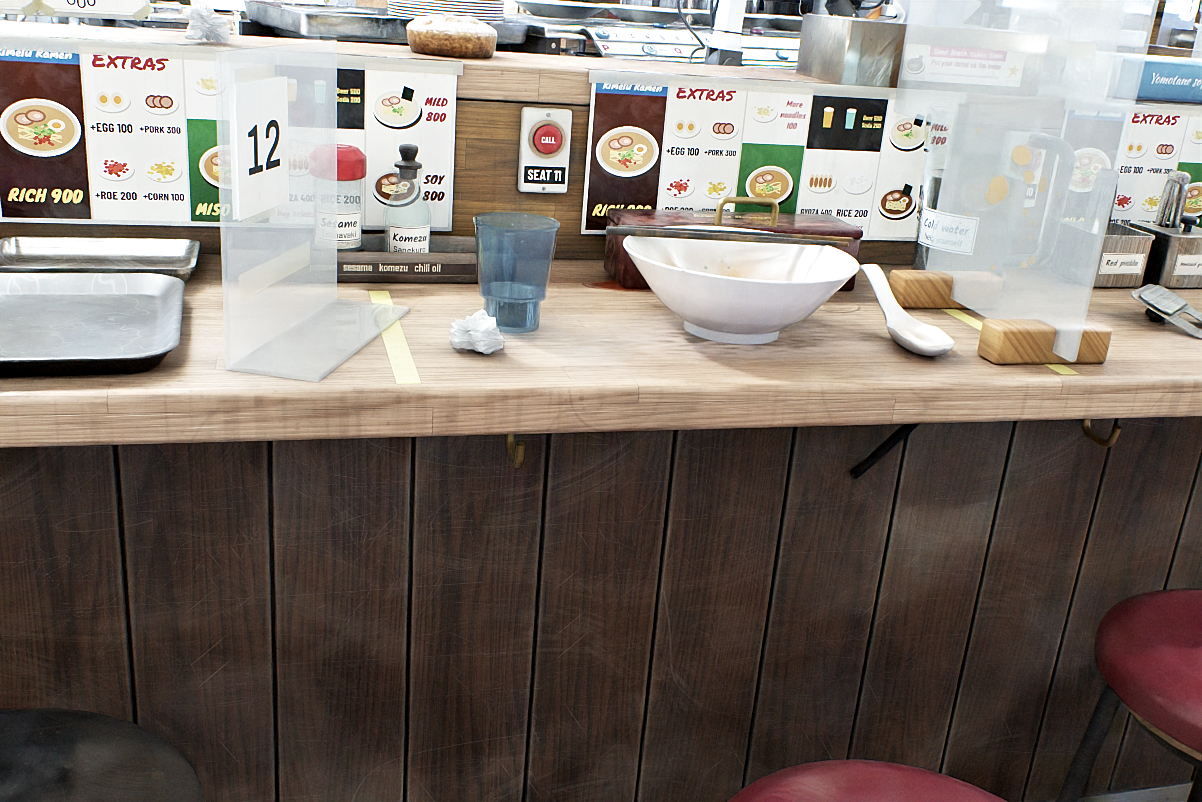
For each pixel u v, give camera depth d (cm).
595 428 90.2
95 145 110.5
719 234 107.6
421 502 126.4
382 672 132.6
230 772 132.1
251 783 133.4
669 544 136.5
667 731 146.2
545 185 122.3
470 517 128.6
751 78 126.9
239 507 121.3
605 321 105.8
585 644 138.4
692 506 135.5
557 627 136.6
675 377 92.5
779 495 138.0
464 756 139.6
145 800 84.0
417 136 117.9
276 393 82.9
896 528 144.2
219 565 123.0
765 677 147.2
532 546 131.9
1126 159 140.3
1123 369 104.3
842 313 114.9
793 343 103.9
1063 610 156.3
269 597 125.8
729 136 126.4
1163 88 142.5
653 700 143.9
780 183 129.9
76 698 124.1
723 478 135.2
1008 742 162.4
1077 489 149.5
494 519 129.4
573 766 144.4
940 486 143.7
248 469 120.1
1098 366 104.5
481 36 121.8
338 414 84.4
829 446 137.4
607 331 102.9
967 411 98.6
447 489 126.7
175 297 96.6
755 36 315.6
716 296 96.4
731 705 147.4
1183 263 135.9
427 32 120.7
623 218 117.4
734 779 151.9
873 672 151.5
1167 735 111.9
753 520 138.3
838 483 139.6
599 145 123.1
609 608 137.5
